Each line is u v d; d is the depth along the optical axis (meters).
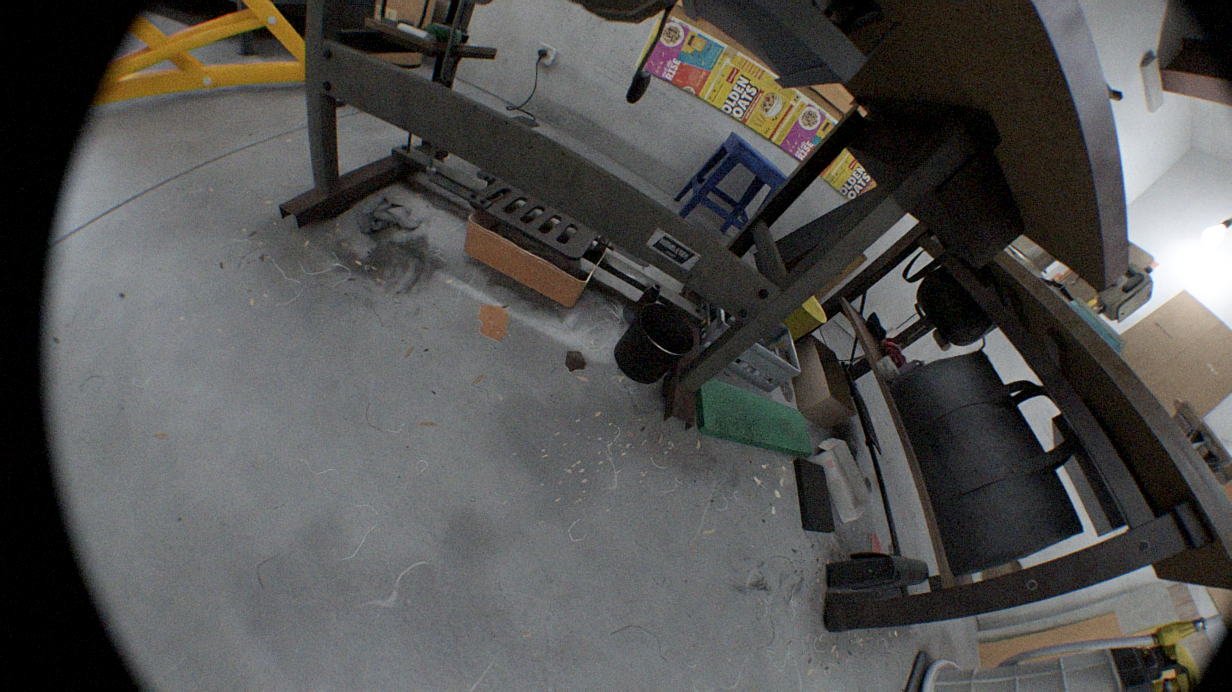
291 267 0.324
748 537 0.566
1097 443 0.255
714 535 0.529
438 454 0.358
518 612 0.299
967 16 0.123
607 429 0.543
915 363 0.736
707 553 0.498
